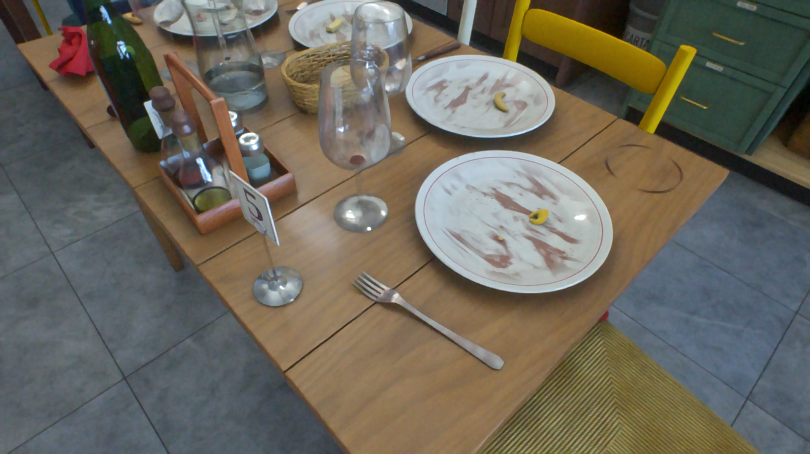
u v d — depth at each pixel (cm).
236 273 61.4
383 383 51.8
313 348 54.6
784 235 171.2
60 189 180.3
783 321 146.9
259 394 128.2
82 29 106.0
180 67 60.5
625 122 85.7
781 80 163.1
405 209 69.8
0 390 127.7
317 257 63.4
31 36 162.6
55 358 134.2
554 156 78.8
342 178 74.1
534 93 88.8
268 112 85.8
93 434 120.4
